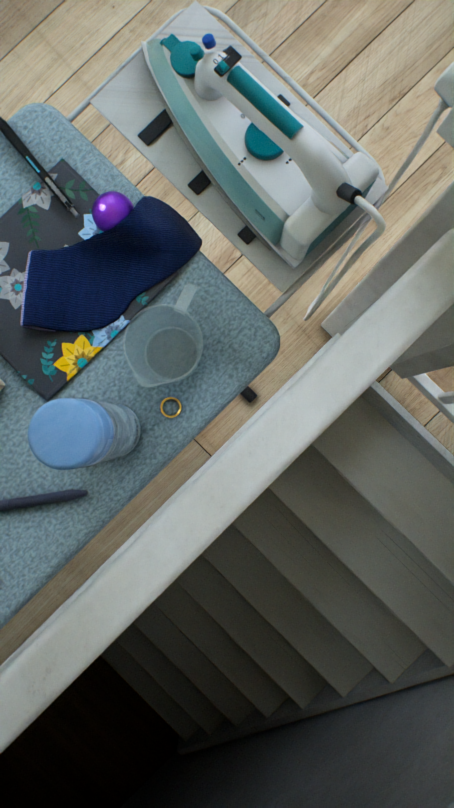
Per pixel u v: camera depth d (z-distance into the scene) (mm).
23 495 741
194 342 748
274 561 2225
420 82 1680
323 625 2414
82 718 3575
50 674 703
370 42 1685
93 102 770
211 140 702
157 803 3179
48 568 737
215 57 635
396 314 720
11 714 701
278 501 2233
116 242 732
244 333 749
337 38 1683
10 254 747
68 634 705
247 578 2420
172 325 749
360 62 1681
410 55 1682
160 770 3526
